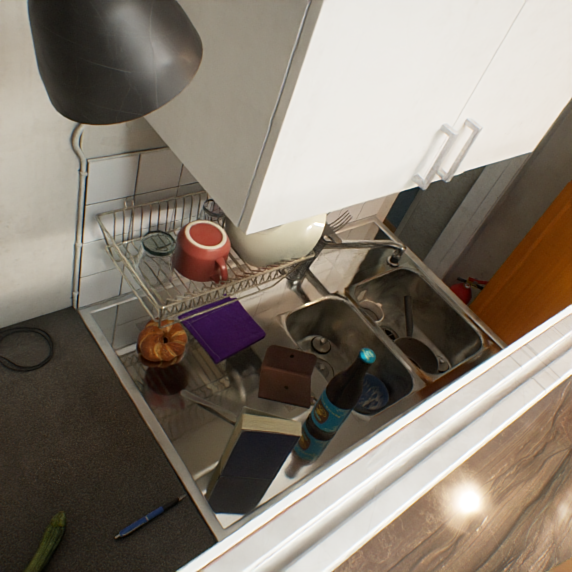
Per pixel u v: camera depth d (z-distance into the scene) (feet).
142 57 1.643
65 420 3.640
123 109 1.704
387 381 5.093
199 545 3.380
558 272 7.184
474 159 3.757
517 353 1.642
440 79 2.813
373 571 3.827
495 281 7.849
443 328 5.748
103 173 3.489
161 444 3.768
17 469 3.365
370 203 5.937
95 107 1.699
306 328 5.318
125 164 3.543
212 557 1.035
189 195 4.033
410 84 2.685
